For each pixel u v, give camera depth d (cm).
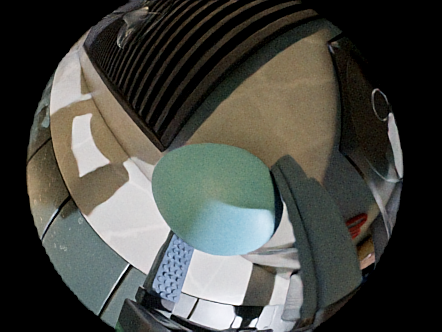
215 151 5.1
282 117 6.1
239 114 7.0
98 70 6.5
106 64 6.1
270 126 6.7
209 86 5.8
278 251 12.8
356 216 6.3
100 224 7.3
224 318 8.5
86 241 5.5
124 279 6.2
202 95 6.2
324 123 5.1
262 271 18.1
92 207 7.4
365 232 6.1
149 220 11.4
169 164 5.3
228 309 10.0
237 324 8.0
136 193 11.7
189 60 5.3
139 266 7.9
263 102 6.1
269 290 16.1
